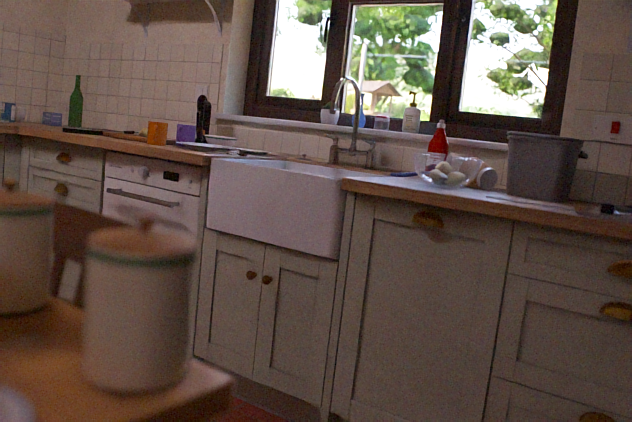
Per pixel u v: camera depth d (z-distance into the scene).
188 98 3.078
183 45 3.086
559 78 2.203
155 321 0.595
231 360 2.200
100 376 0.597
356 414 1.902
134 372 0.594
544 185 1.828
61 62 3.684
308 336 2.007
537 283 1.569
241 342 2.168
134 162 2.473
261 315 2.110
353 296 1.893
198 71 3.030
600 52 1.979
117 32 3.398
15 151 2.945
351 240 1.889
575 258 1.519
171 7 3.139
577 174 2.032
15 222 0.755
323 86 2.817
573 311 1.519
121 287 0.582
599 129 1.977
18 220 0.757
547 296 1.555
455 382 1.717
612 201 1.971
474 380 1.676
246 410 2.186
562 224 1.488
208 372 0.673
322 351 1.968
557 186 1.810
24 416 0.502
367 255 1.859
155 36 3.216
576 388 1.520
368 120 2.666
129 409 0.566
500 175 2.184
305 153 2.674
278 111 2.948
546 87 2.252
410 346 1.795
